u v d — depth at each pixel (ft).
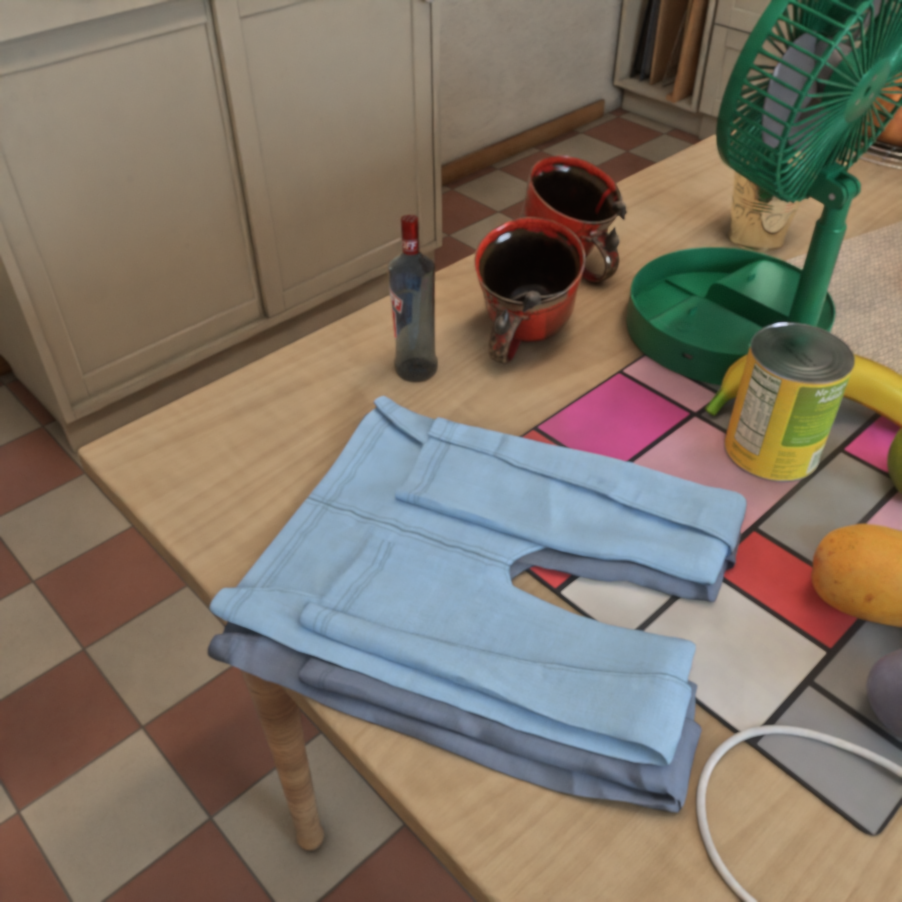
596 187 3.099
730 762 1.787
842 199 2.326
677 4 9.599
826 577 1.949
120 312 5.851
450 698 1.842
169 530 2.256
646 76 10.105
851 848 1.660
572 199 3.177
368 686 1.860
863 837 1.675
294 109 5.917
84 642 5.001
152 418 2.576
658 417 2.555
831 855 1.651
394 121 6.558
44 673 4.853
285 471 2.411
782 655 1.962
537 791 1.745
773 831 1.684
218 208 5.972
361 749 1.813
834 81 2.170
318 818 4.010
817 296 2.532
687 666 1.849
